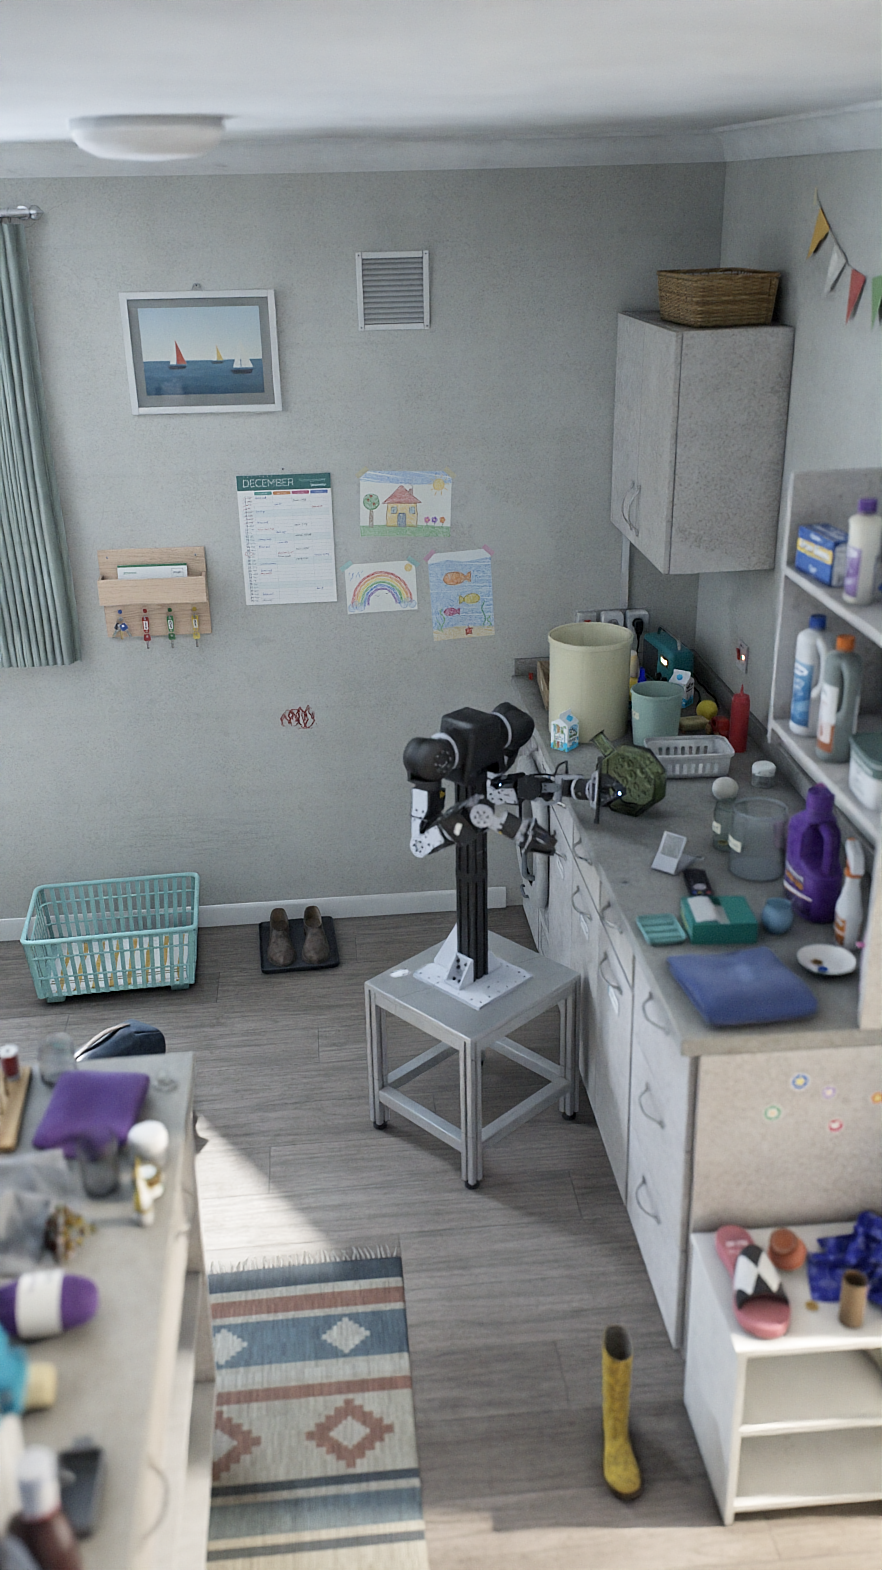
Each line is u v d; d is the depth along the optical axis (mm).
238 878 4964
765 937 3038
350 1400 3035
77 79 1878
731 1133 2770
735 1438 2649
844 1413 2680
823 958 2936
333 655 4669
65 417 4295
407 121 3151
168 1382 2220
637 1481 2806
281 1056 4243
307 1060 4220
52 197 4057
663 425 3810
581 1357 3136
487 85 2144
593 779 3501
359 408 4362
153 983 4566
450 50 1601
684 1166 2817
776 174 3759
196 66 1724
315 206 4128
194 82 1962
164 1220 2242
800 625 3121
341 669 4690
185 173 4056
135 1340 2012
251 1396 3052
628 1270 3381
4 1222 2219
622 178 4175
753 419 3746
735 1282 2661
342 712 4752
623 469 4315
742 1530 2733
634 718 4072
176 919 4889
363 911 5049
